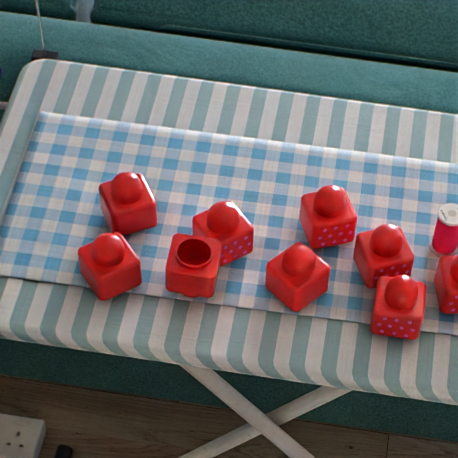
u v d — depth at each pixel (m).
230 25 1.480
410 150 1.253
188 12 1.485
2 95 1.449
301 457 1.554
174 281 1.082
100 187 1.149
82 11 1.554
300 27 1.476
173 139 1.240
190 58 1.435
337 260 1.160
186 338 1.103
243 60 1.437
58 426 2.089
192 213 1.186
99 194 1.157
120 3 1.492
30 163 1.212
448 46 1.468
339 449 2.089
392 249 1.107
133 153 1.227
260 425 1.499
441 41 1.469
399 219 1.194
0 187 1.198
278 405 1.976
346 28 1.474
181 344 1.099
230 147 1.237
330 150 1.242
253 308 1.124
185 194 1.200
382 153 1.249
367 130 1.267
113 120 1.258
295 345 1.105
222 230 1.117
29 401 2.116
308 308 1.126
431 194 1.214
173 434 2.091
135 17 1.488
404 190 1.215
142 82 1.293
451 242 1.149
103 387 2.012
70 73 1.296
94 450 2.065
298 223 1.185
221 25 1.481
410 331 1.094
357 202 1.204
